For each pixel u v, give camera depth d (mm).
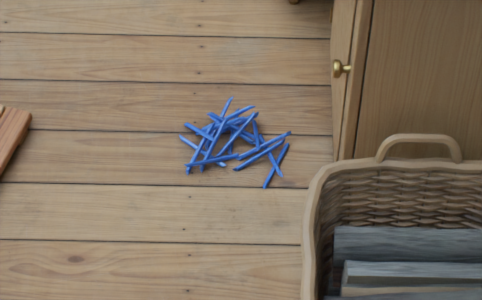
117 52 2547
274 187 2340
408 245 2040
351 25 1909
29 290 2201
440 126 2017
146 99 2471
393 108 1983
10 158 2380
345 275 2016
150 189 2336
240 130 2380
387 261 2060
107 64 2527
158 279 2215
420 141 1969
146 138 2410
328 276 2186
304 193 2331
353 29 1914
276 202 2318
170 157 2382
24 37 2572
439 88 1942
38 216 2298
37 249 2254
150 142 2404
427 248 2045
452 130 2024
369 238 2037
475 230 2036
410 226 2114
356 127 2030
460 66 1900
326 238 2102
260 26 2593
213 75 2510
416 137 1967
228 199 2322
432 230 2035
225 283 2210
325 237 2102
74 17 2607
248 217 2297
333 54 2306
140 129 2424
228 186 2341
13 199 2322
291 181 2348
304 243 1904
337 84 2185
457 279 1981
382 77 1924
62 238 2269
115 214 2301
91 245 2259
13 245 2259
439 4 1795
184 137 2412
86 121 2436
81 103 2464
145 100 2469
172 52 2548
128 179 2350
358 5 1839
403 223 2110
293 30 2586
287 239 2268
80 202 2318
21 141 2391
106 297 2193
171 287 2205
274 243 2263
